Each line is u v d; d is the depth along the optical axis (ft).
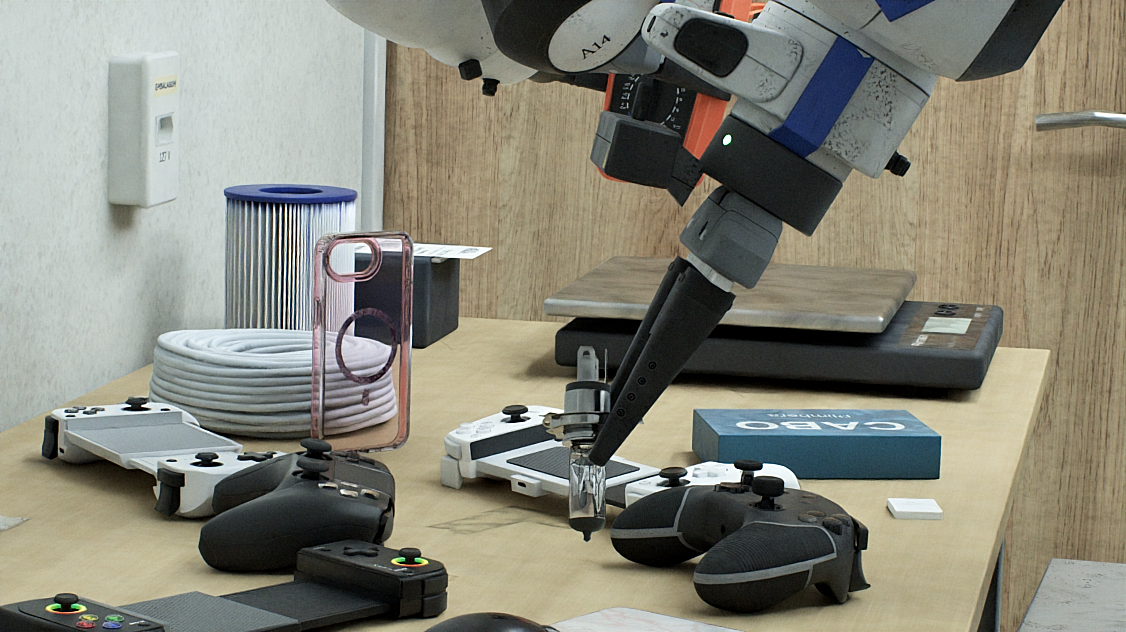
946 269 10.203
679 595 5.651
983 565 5.970
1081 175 10.092
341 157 9.995
